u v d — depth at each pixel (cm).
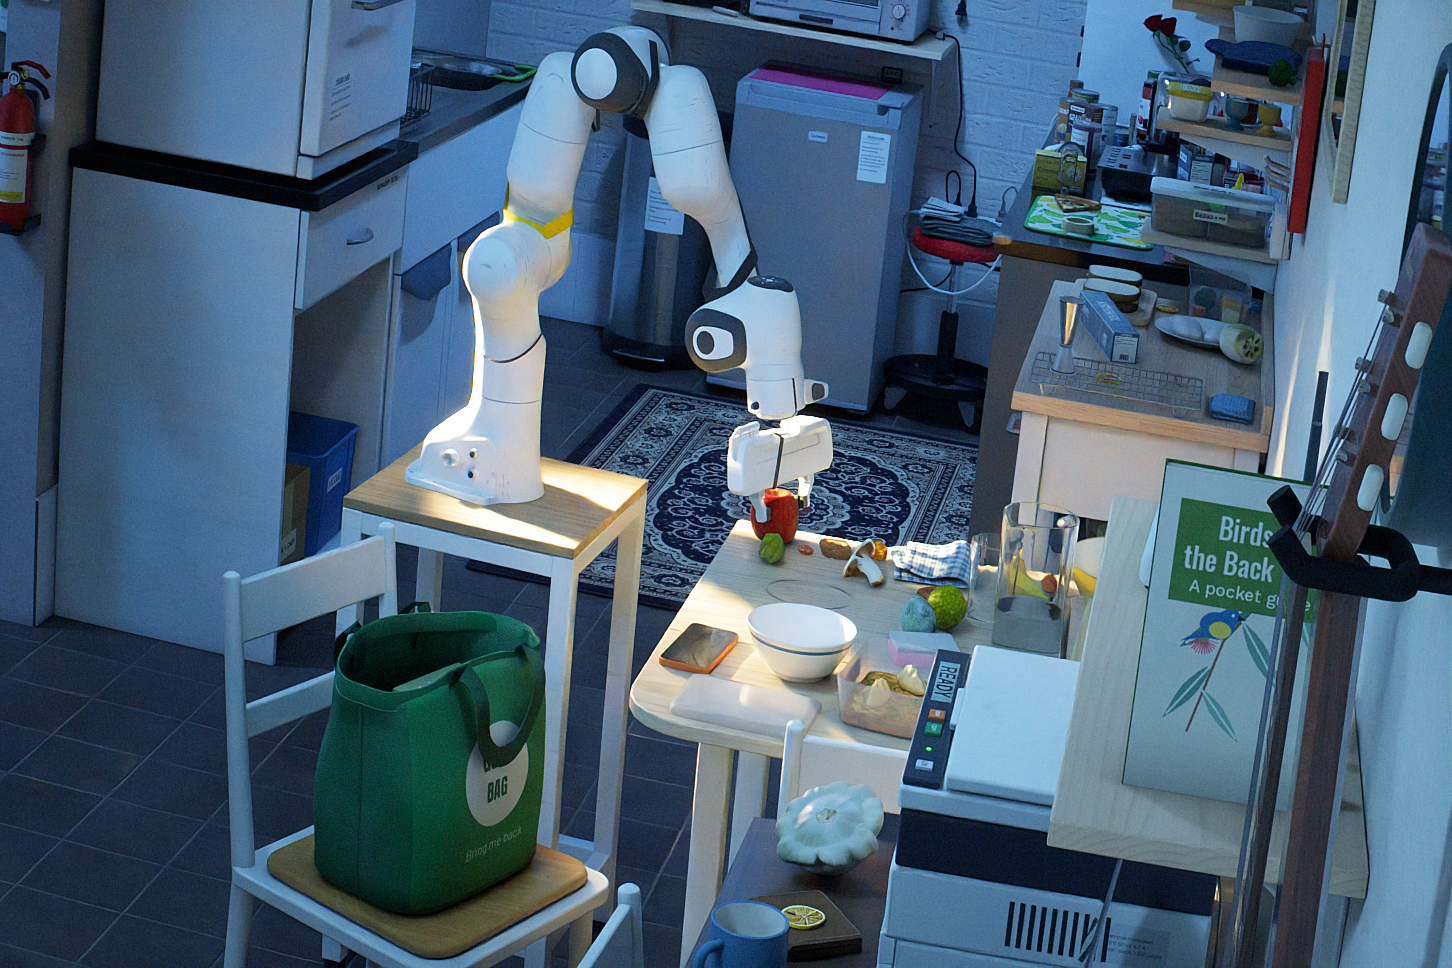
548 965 391.8
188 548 501.1
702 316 382.9
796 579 375.2
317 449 558.0
